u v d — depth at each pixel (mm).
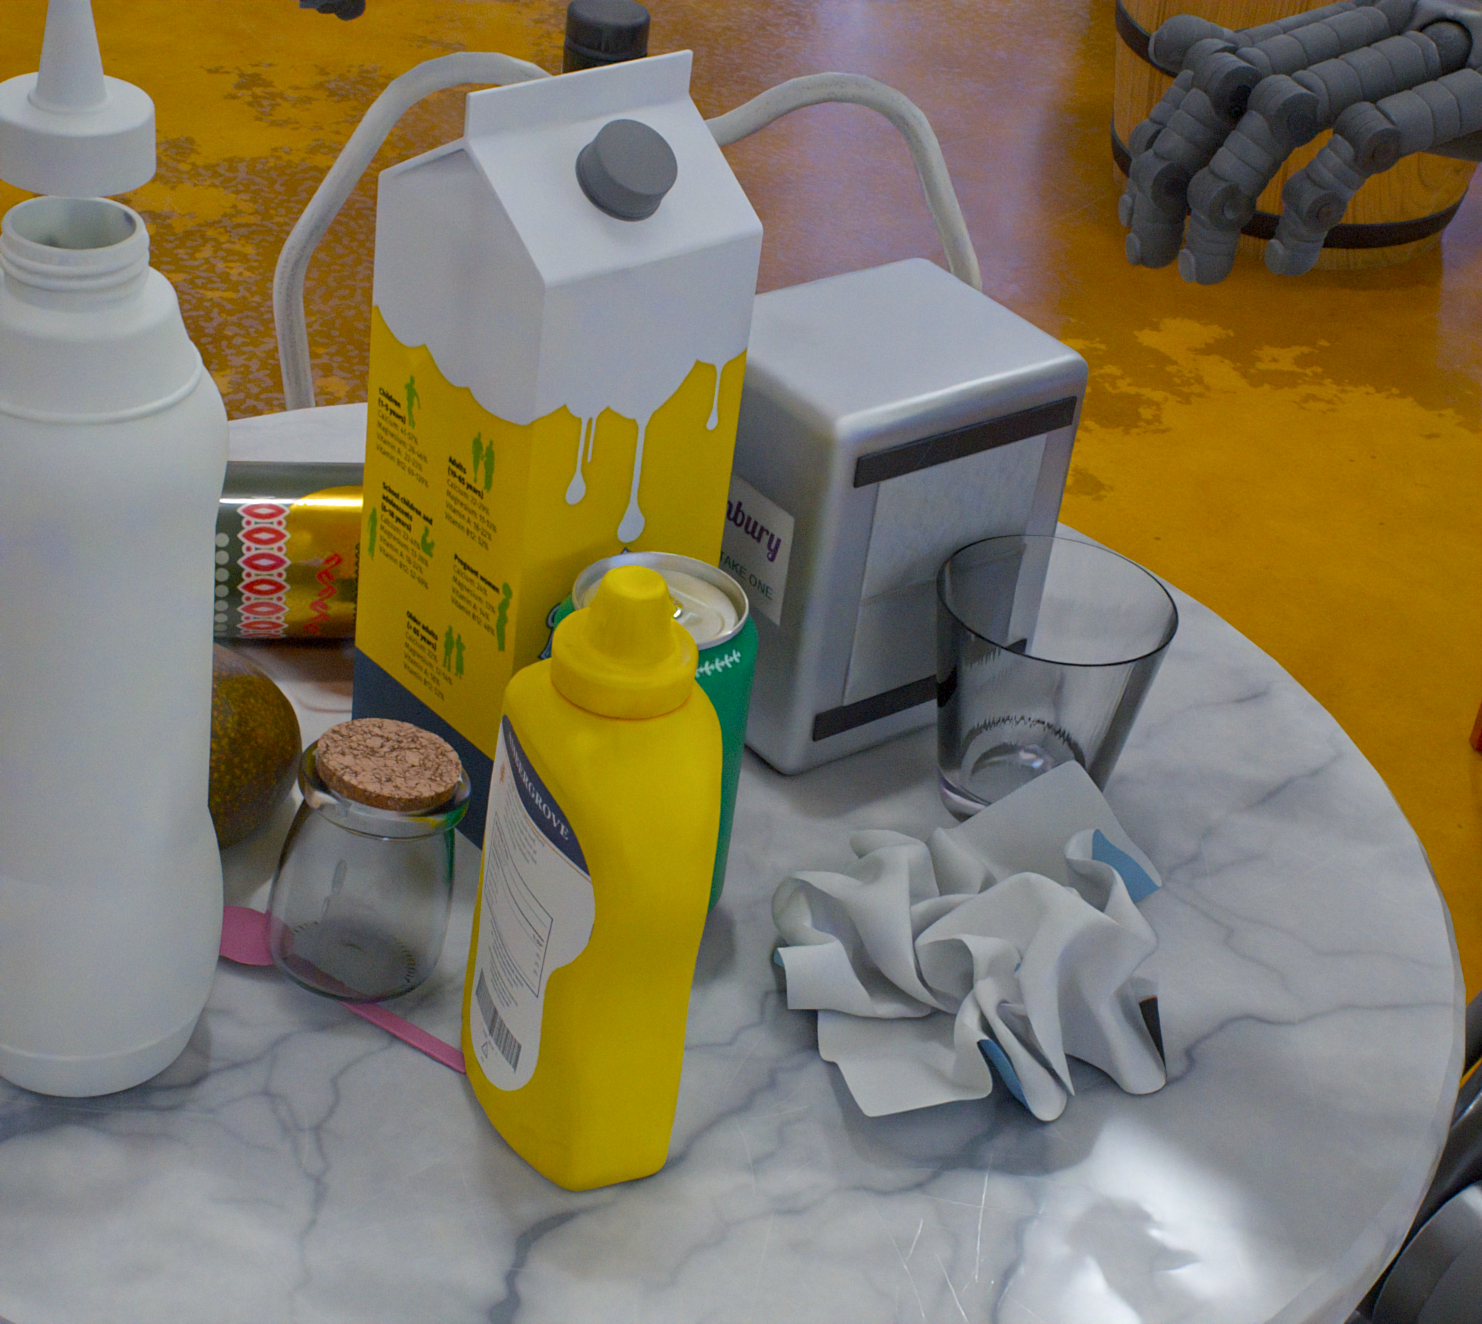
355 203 3141
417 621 954
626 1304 800
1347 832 1041
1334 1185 879
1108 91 3720
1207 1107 902
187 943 821
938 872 965
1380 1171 887
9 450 715
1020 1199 856
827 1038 900
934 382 977
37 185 692
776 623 996
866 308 1020
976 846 980
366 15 3620
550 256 846
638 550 931
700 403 915
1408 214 3293
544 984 803
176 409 730
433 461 917
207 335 2835
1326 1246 856
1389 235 3301
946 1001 914
